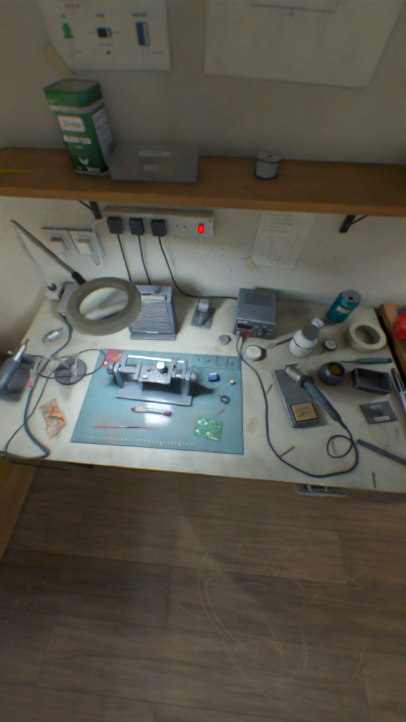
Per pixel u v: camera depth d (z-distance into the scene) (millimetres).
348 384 705
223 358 744
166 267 814
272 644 935
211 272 817
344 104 450
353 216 616
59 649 924
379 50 393
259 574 1041
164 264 804
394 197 446
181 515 1148
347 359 749
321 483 572
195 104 467
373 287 814
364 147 501
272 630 954
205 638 942
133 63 427
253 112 470
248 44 399
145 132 510
